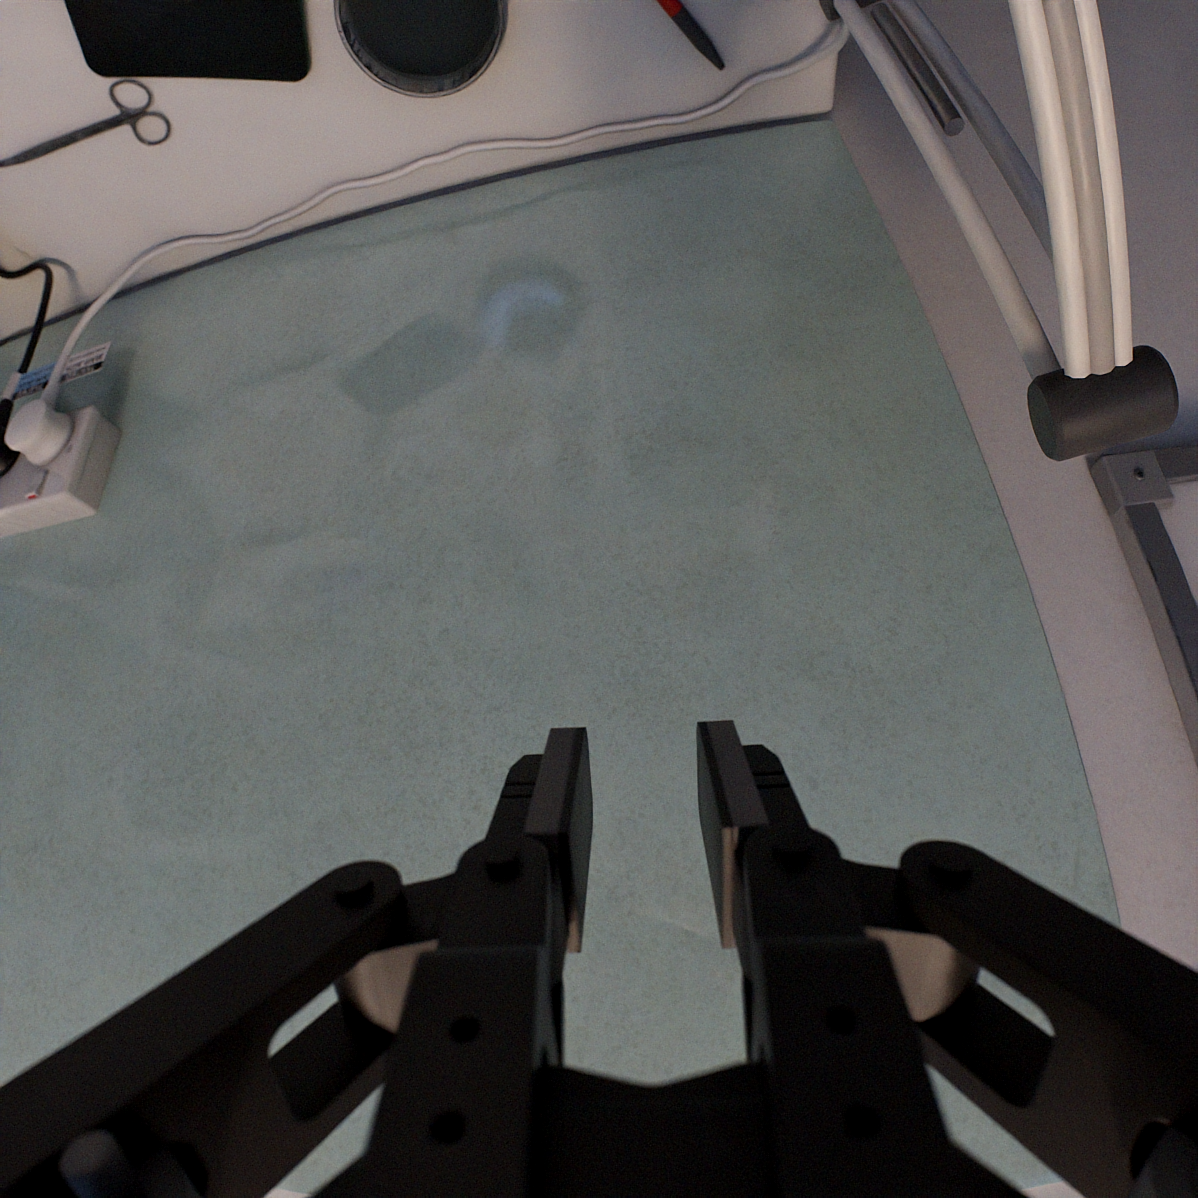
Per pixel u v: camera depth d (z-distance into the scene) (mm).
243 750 306
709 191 399
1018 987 56
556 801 95
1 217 406
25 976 279
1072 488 283
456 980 55
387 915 72
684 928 241
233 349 429
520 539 322
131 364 452
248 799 295
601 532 315
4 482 387
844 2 247
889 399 314
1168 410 154
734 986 229
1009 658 255
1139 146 362
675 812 258
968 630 263
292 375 404
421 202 453
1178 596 241
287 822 287
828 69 378
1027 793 234
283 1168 58
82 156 379
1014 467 293
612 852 257
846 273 351
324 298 430
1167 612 240
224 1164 52
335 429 377
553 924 80
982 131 204
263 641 328
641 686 282
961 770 243
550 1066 52
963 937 62
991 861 70
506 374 367
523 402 356
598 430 339
